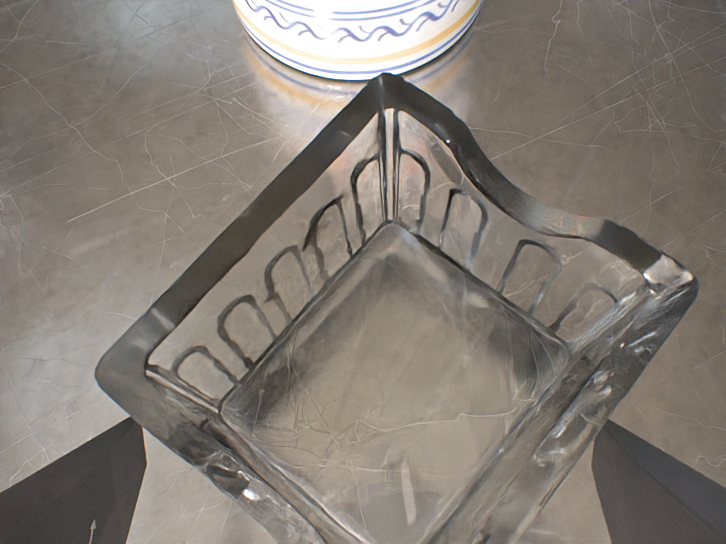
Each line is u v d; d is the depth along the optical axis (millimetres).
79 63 204
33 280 181
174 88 199
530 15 203
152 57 203
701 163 184
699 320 170
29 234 186
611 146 187
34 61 205
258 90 198
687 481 99
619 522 110
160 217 186
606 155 186
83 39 207
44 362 174
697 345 168
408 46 185
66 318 177
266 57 202
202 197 187
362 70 192
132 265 181
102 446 110
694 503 93
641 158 186
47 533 92
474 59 198
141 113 197
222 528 159
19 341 176
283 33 184
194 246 183
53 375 172
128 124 196
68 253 183
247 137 193
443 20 183
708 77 193
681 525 93
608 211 181
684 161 185
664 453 107
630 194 182
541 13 203
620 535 110
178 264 181
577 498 157
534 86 194
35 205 189
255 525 159
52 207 188
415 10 174
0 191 191
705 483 98
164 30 207
